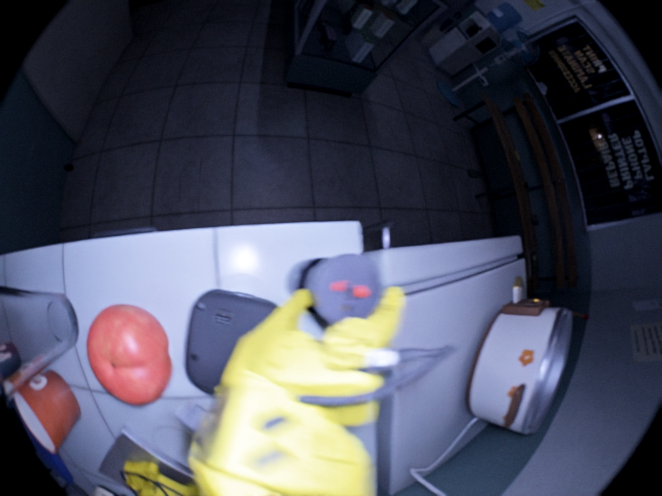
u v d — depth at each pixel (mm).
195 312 144
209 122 928
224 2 947
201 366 136
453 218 1560
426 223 1425
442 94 1788
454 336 308
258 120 1036
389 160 1353
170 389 153
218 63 948
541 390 179
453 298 312
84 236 611
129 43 624
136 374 94
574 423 185
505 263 439
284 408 62
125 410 120
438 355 90
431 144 1564
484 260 366
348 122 1261
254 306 165
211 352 142
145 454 104
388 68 1516
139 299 154
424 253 298
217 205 929
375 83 1414
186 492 88
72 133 466
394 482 242
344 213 1182
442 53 1655
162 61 785
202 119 912
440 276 314
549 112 1039
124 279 149
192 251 182
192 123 890
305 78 1030
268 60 1084
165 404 146
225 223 938
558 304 1028
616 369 197
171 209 837
